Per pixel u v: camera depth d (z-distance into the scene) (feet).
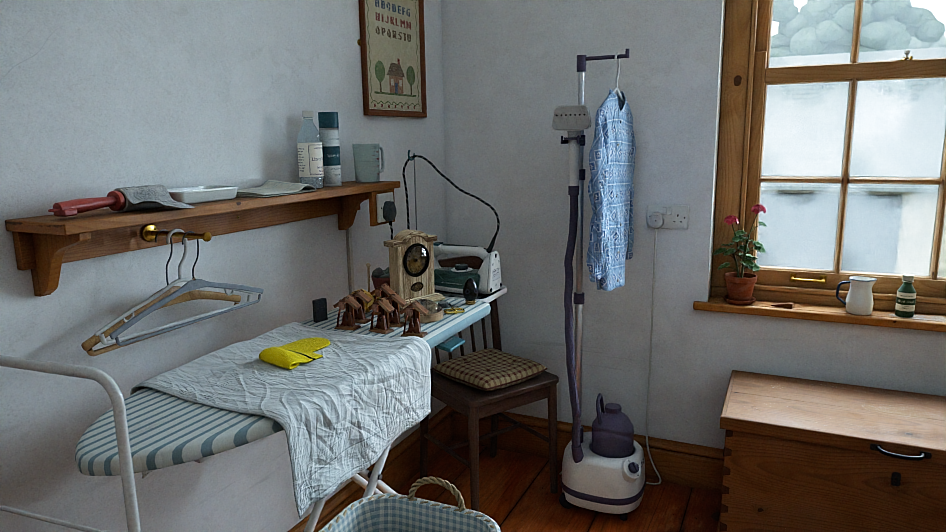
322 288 6.759
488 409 7.398
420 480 4.080
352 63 6.969
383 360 4.480
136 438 3.409
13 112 3.971
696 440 8.181
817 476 6.142
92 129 4.427
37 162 4.117
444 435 9.346
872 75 7.046
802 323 7.435
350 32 6.904
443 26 8.643
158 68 4.854
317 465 3.867
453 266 8.369
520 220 8.661
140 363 4.879
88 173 4.421
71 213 3.913
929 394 6.816
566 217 8.388
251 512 6.035
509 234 8.762
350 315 5.307
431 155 8.632
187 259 5.203
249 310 5.847
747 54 7.475
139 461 3.241
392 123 7.741
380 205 6.566
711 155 7.531
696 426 8.150
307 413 3.771
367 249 7.444
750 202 7.772
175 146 5.033
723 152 7.761
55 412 4.324
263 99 5.835
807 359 7.478
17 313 4.068
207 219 5.278
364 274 7.423
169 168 4.997
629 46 7.702
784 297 7.744
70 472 4.443
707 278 7.786
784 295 7.740
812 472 6.155
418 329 5.093
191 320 4.840
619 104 7.365
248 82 5.662
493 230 8.851
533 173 8.472
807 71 7.294
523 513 7.729
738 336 7.753
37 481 4.246
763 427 6.220
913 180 7.060
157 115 4.872
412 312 5.049
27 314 4.122
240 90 5.586
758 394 6.889
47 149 4.167
